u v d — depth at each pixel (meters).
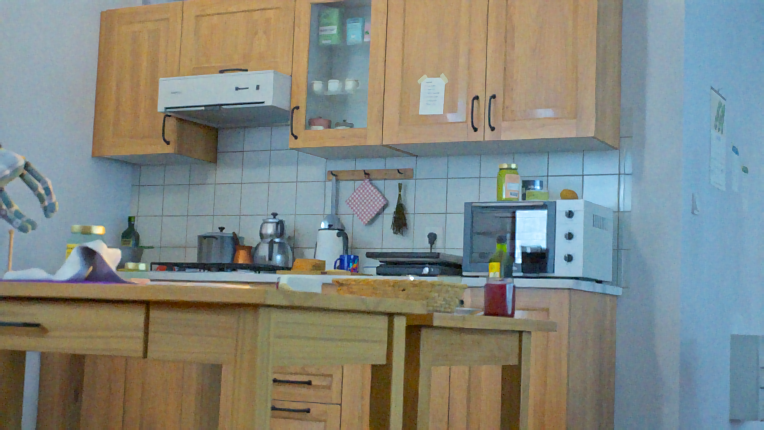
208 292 1.952
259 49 5.299
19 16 5.296
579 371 4.366
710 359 5.125
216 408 3.480
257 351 1.935
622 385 4.740
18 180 5.281
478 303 4.430
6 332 2.185
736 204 5.643
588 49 4.602
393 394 2.354
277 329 2.014
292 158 5.544
